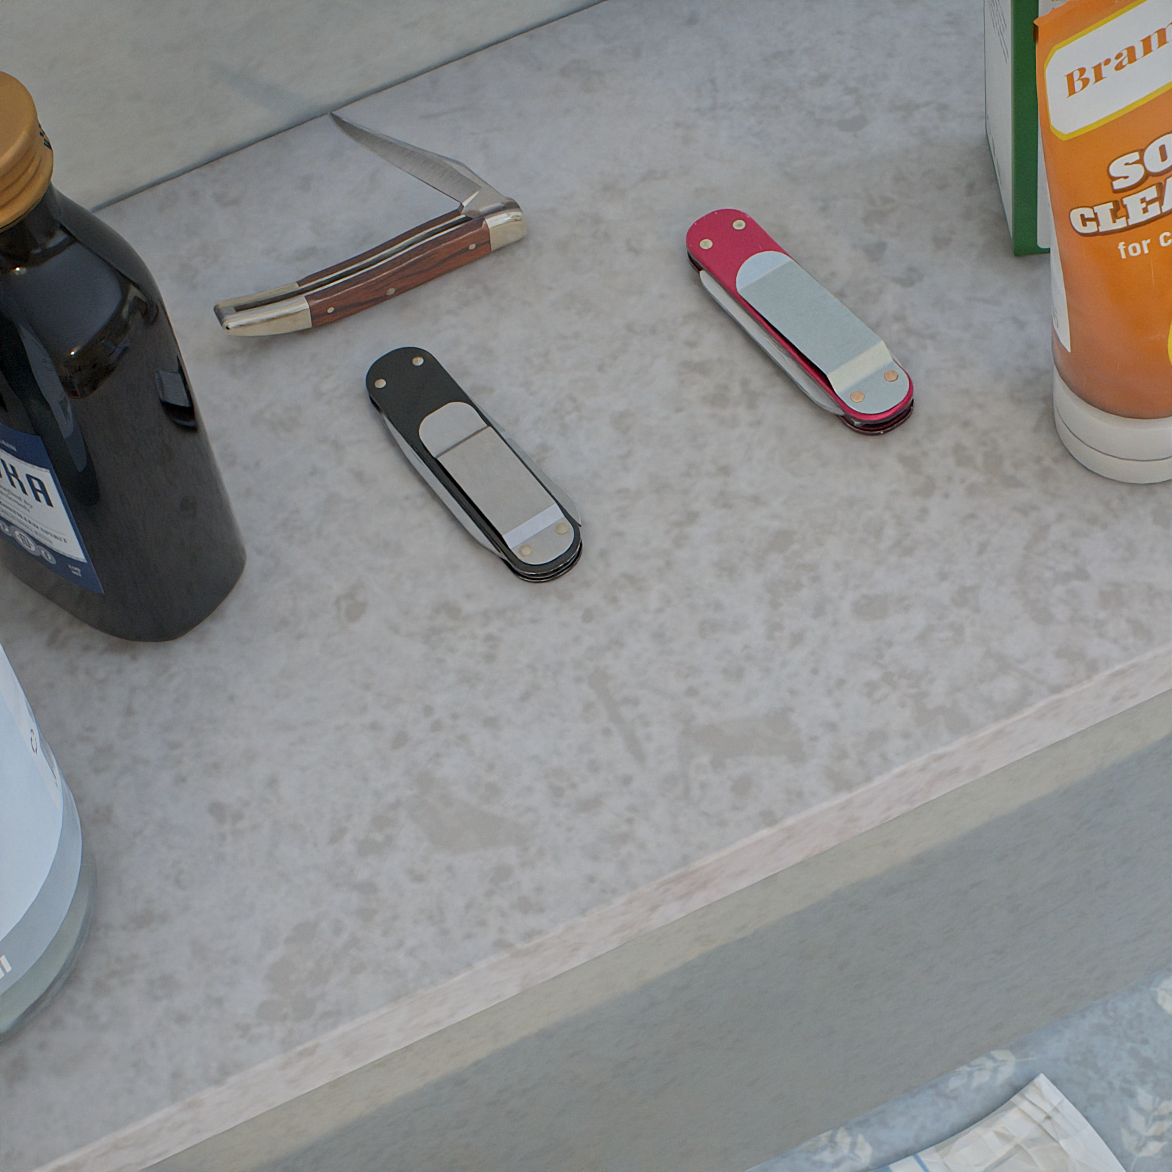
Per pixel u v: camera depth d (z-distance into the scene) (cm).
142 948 63.8
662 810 64.9
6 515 65.2
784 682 66.3
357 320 71.8
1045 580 67.3
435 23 75.0
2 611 68.2
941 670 66.2
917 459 69.0
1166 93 59.7
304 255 72.9
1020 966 133.6
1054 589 67.1
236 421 70.5
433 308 71.8
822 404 69.3
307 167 74.3
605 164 73.8
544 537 67.7
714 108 74.5
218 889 64.4
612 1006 119.3
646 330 71.2
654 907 64.7
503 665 66.8
